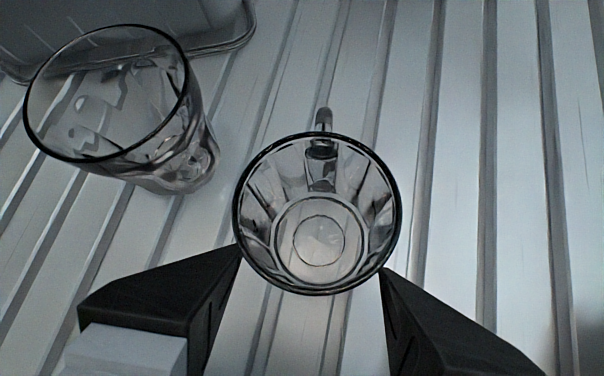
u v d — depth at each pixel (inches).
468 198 7.15
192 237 7.29
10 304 7.10
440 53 8.81
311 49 9.15
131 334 2.63
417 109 8.13
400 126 7.98
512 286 6.40
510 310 6.24
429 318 3.42
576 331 6.02
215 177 7.83
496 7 9.25
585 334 5.99
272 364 6.20
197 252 7.15
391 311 4.16
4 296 7.10
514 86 8.17
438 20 9.82
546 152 7.92
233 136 8.24
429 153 7.93
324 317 6.44
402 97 8.30
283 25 9.59
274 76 9.30
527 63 8.41
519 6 9.18
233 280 4.41
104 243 7.66
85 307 2.64
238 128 8.32
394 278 4.54
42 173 8.25
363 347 6.19
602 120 7.63
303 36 9.36
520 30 8.85
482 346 3.01
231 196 7.64
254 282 6.81
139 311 2.68
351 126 8.09
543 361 5.88
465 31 8.98
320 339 6.30
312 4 9.84
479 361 2.74
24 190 8.37
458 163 7.49
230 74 9.63
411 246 7.31
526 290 6.35
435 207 7.13
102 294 2.82
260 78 8.89
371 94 8.97
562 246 6.72
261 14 9.84
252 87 8.79
